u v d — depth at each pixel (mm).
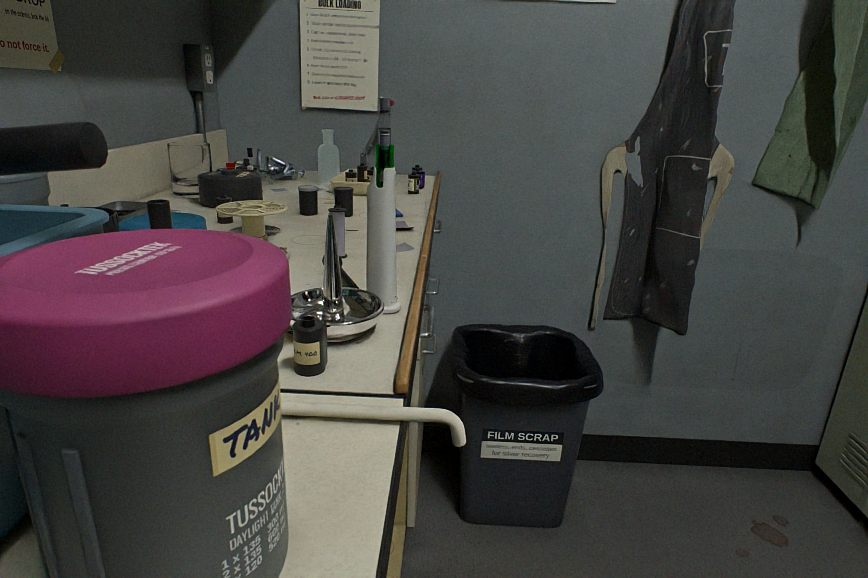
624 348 1695
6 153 259
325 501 325
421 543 1472
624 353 1701
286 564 282
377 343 526
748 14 1383
